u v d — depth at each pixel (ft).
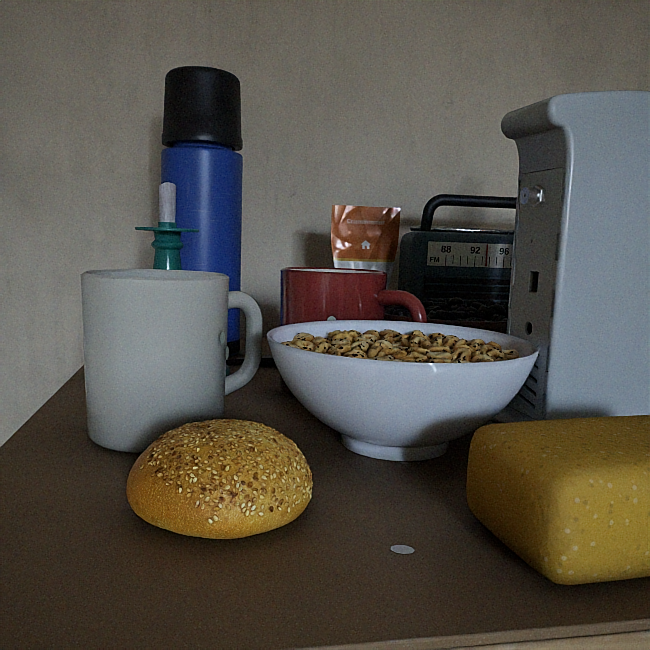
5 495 0.885
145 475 0.784
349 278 1.405
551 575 0.674
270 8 2.294
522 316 1.200
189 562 0.722
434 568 0.728
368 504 0.900
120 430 1.054
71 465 1.008
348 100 2.393
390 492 0.946
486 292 2.082
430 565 0.735
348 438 1.126
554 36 2.501
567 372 1.118
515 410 1.220
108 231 2.306
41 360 2.330
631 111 1.075
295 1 2.306
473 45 2.448
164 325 1.029
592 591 0.691
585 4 2.504
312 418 1.326
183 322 1.043
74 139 2.240
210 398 1.109
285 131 2.368
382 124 2.429
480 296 2.085
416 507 0.896
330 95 2.378
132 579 0.682
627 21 2.546
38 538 0.765
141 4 2.216
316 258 2.459
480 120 2.496
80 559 0.719
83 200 2.275
